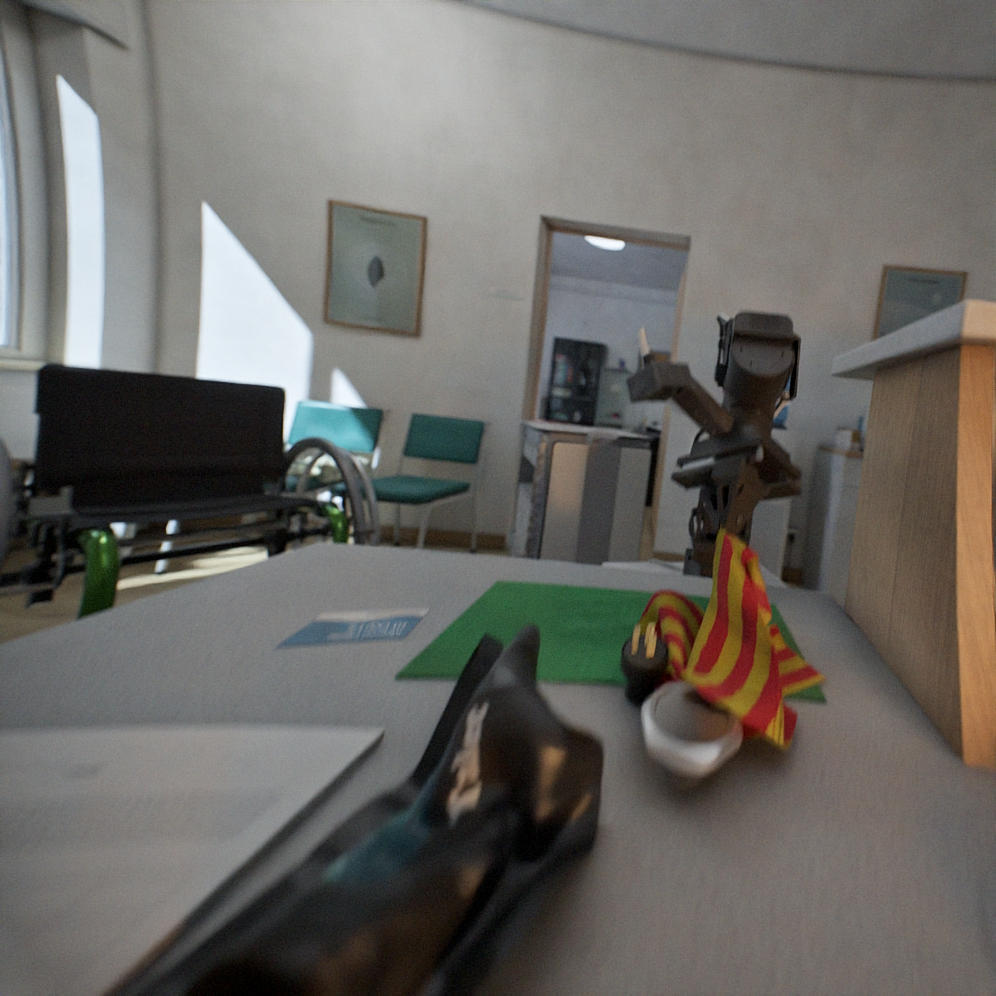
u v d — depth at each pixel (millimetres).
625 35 2570
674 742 265
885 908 234
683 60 2603
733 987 198
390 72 2594
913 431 446
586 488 1413
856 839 263
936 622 376
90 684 347
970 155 2634
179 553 1455
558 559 1399
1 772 277
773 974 204
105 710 323
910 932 227
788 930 218
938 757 337
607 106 2606
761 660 318
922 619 396
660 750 264
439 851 222
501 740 240
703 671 335
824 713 362
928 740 352
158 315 2624
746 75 2608
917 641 401
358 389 2643
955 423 379
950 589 362
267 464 1609
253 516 2580
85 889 222
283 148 2602
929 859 262
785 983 202
